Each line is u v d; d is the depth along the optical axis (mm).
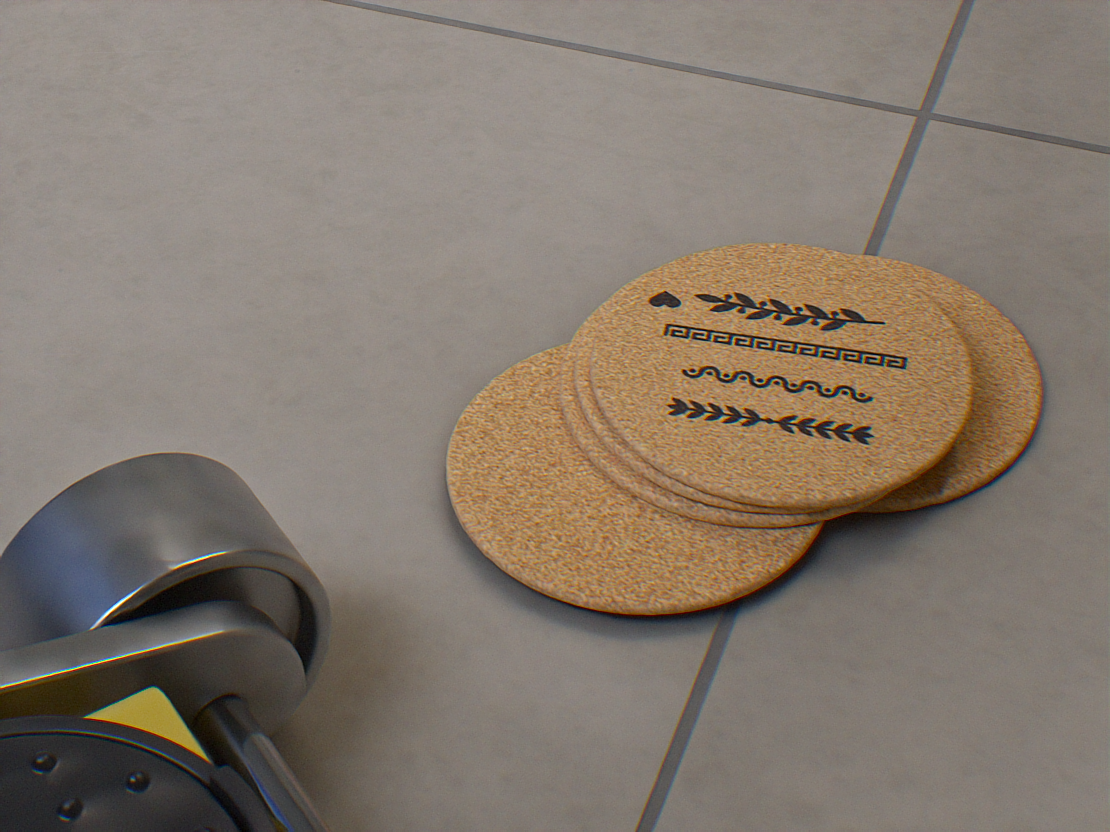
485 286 774
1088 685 641
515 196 805
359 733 648
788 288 733
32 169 835
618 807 624
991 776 622
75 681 577
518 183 809
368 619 677
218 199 815
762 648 659
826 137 814
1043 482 694
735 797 624
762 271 739
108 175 829
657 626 667
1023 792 618
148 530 605
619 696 651
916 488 691
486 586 682
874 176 798
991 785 620
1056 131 808
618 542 680
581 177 809
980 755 627
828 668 652
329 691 659
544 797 629
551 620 672
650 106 834
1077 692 640
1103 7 855
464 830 623
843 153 808
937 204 785
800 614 666
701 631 665
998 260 764
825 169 803
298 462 723
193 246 799
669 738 639
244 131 841
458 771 637
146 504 612
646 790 628
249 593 621
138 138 843
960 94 826
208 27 887
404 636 671
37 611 606
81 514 613
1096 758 624
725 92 836
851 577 674
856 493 671
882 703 642
